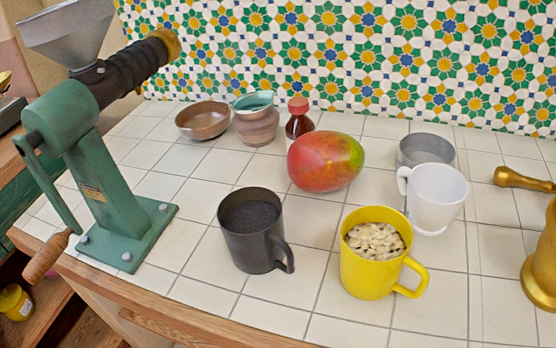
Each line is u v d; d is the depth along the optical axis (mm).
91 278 469
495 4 479
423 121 689
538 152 558
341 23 622
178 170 660
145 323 772
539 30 468
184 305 423
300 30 663
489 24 506
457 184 444
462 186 432
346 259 367
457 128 655
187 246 504
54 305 780
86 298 757
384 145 640
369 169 590
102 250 498
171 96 909
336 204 535
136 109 916
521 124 593
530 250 398
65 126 360
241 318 400
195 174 643
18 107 725
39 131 356
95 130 418
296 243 484
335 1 597
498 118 610
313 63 702
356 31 622
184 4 711
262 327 387
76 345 1022
